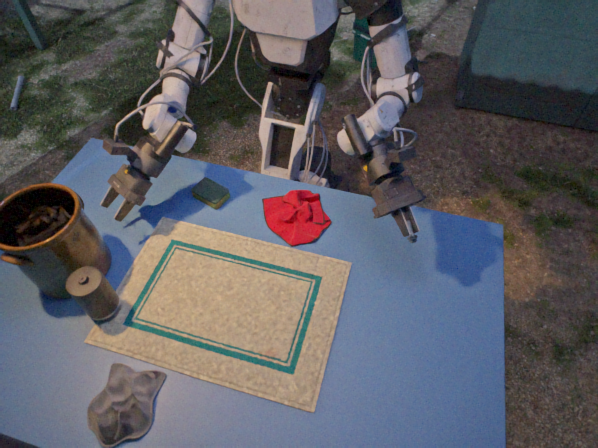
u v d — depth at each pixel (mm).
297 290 1046
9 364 935
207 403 884
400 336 976
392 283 1063
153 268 1085
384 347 960
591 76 2300
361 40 2863
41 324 994
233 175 1297
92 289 901
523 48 2297
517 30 2235
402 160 851
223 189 1217
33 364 935
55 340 969
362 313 1012
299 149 1354
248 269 1083
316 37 1094
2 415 870
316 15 1017
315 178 1831
